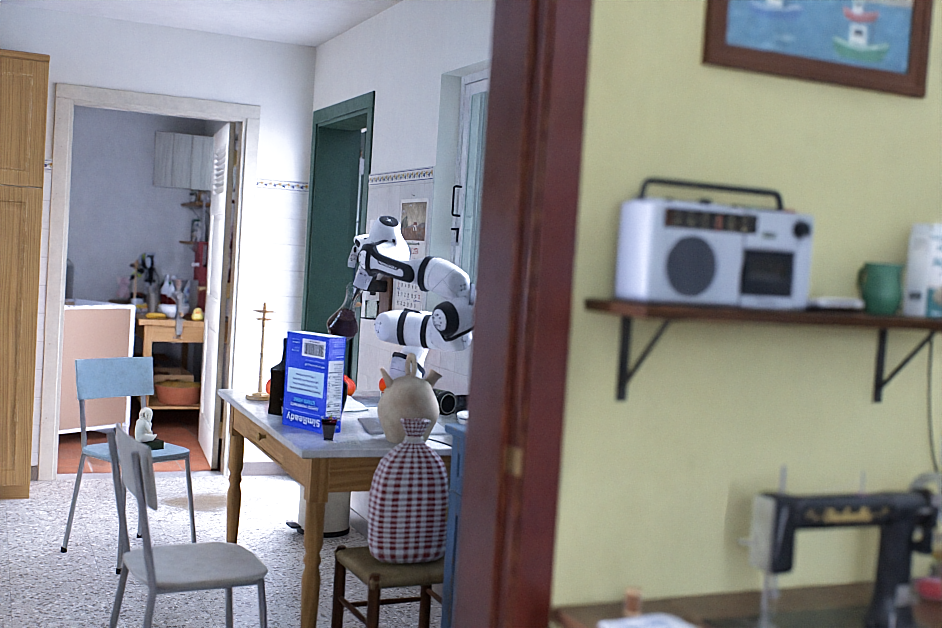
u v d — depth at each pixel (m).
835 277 2.144
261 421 3.690
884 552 1.918
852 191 2.145
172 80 6.039
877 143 2.162
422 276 3.488
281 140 6.307
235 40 6.161
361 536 5.188
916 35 2.159
